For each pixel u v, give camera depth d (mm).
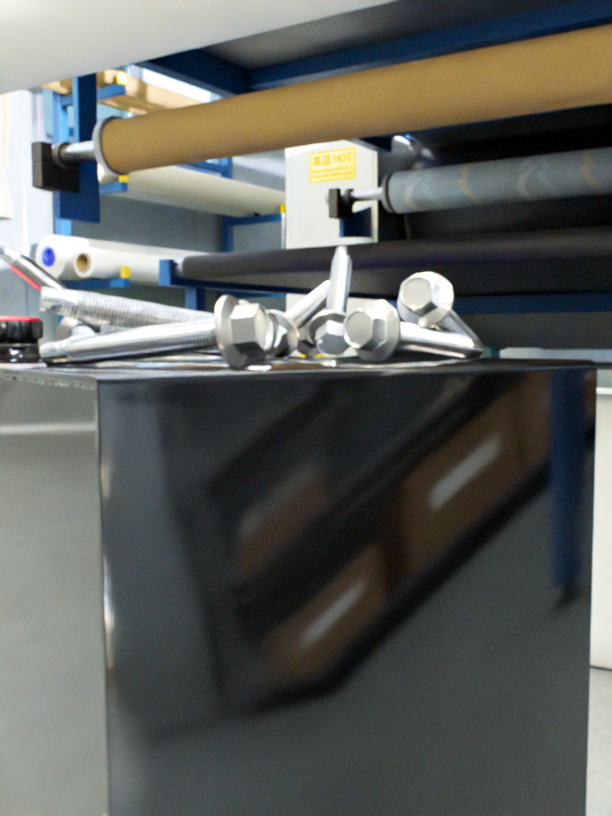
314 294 506
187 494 290
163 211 4756
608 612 917
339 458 327
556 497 404
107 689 277
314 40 1734
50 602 316
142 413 278
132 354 340
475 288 2116
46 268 3904
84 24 832
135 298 4606
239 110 1296
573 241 1293
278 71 1877
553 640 409
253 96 1294
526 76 1060
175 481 287
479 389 369
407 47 1710
